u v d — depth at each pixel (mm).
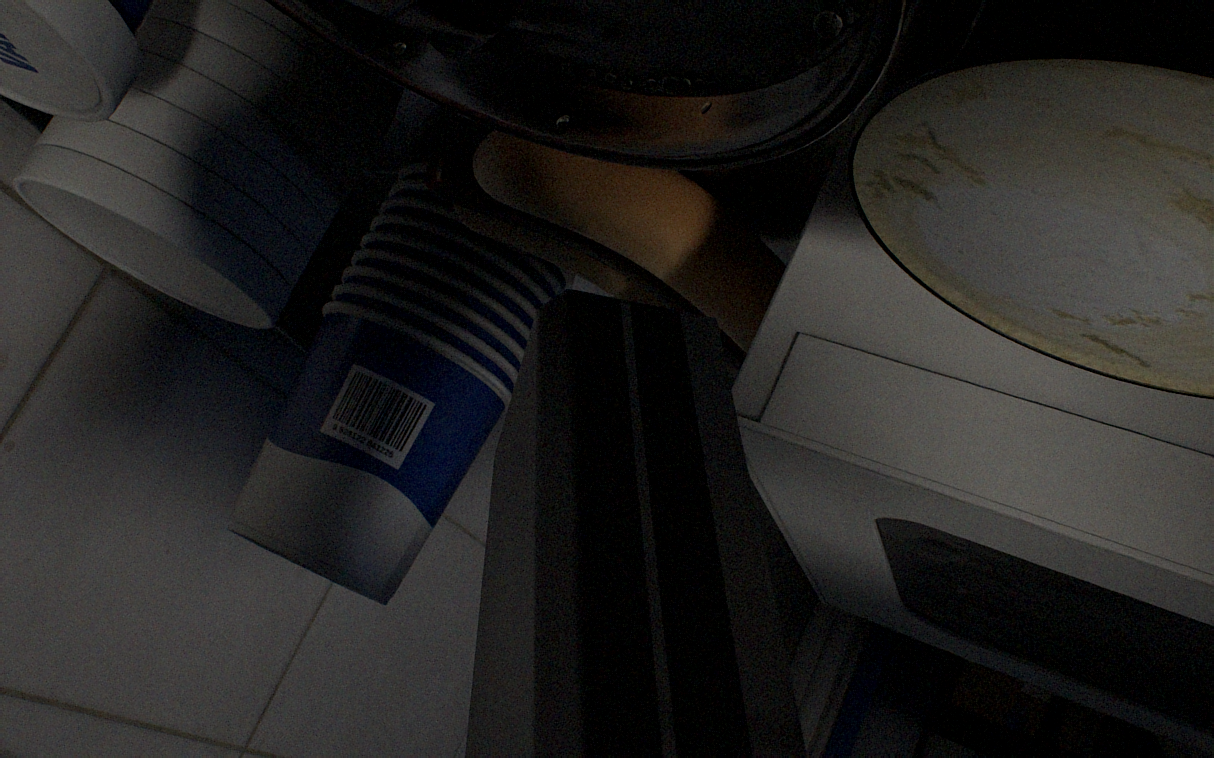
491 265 518
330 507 487
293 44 411
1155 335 177
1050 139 145
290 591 782
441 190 414
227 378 674
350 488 490
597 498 73
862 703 2062
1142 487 280
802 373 315
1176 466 280
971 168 158
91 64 266
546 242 447
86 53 262
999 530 300
